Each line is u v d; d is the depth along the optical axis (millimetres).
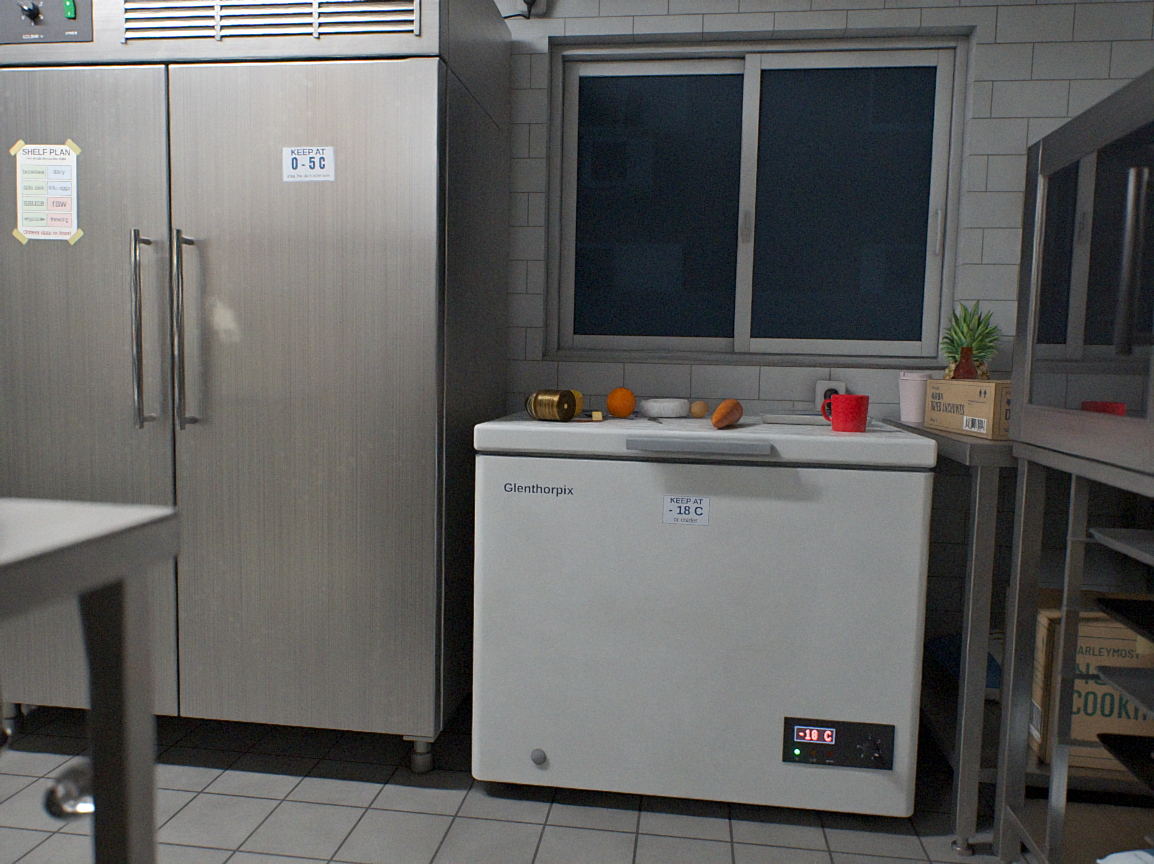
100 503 1982
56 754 2099
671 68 2559
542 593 1871
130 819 778
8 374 1985
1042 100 2325
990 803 1968
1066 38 2305
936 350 2495
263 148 1861
